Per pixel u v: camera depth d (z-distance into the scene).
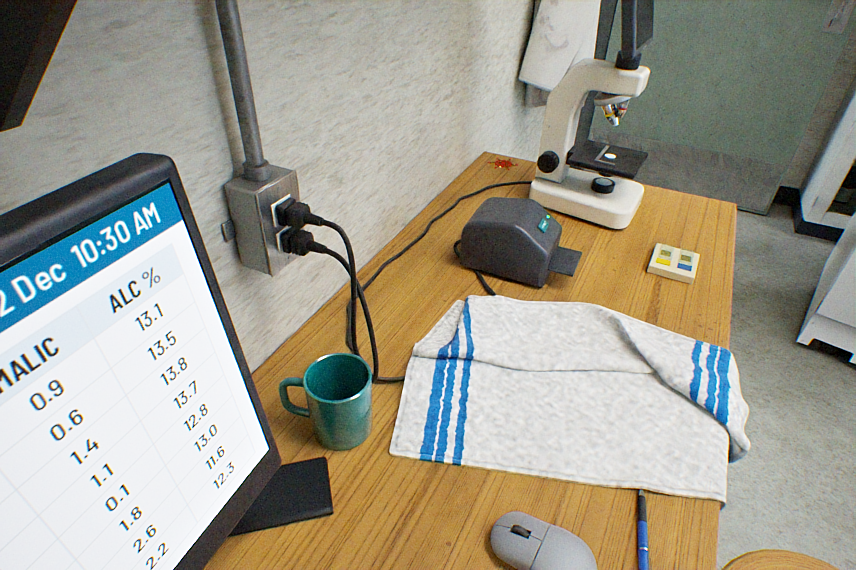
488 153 1.412
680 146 2.723
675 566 0.560
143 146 0.509
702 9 2.381
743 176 2.657
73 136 0.447
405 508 0.605
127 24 0.461
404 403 0.722
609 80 1.000
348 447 0.659
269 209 0.620
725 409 0.707
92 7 0.431
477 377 0.760
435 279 0.957
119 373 0.332
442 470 0.645
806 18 2.228
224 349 0.415
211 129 0.577
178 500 0.397
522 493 0.623
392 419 0.705
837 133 2.389
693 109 2.608
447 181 1.257
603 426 0.698
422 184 1.130
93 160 0.469
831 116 2.528
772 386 1.781
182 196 0.354
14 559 0.291
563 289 0.941
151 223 0.334
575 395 0.740
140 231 0.328
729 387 0.743
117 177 0.315
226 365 0.420
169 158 0.343
